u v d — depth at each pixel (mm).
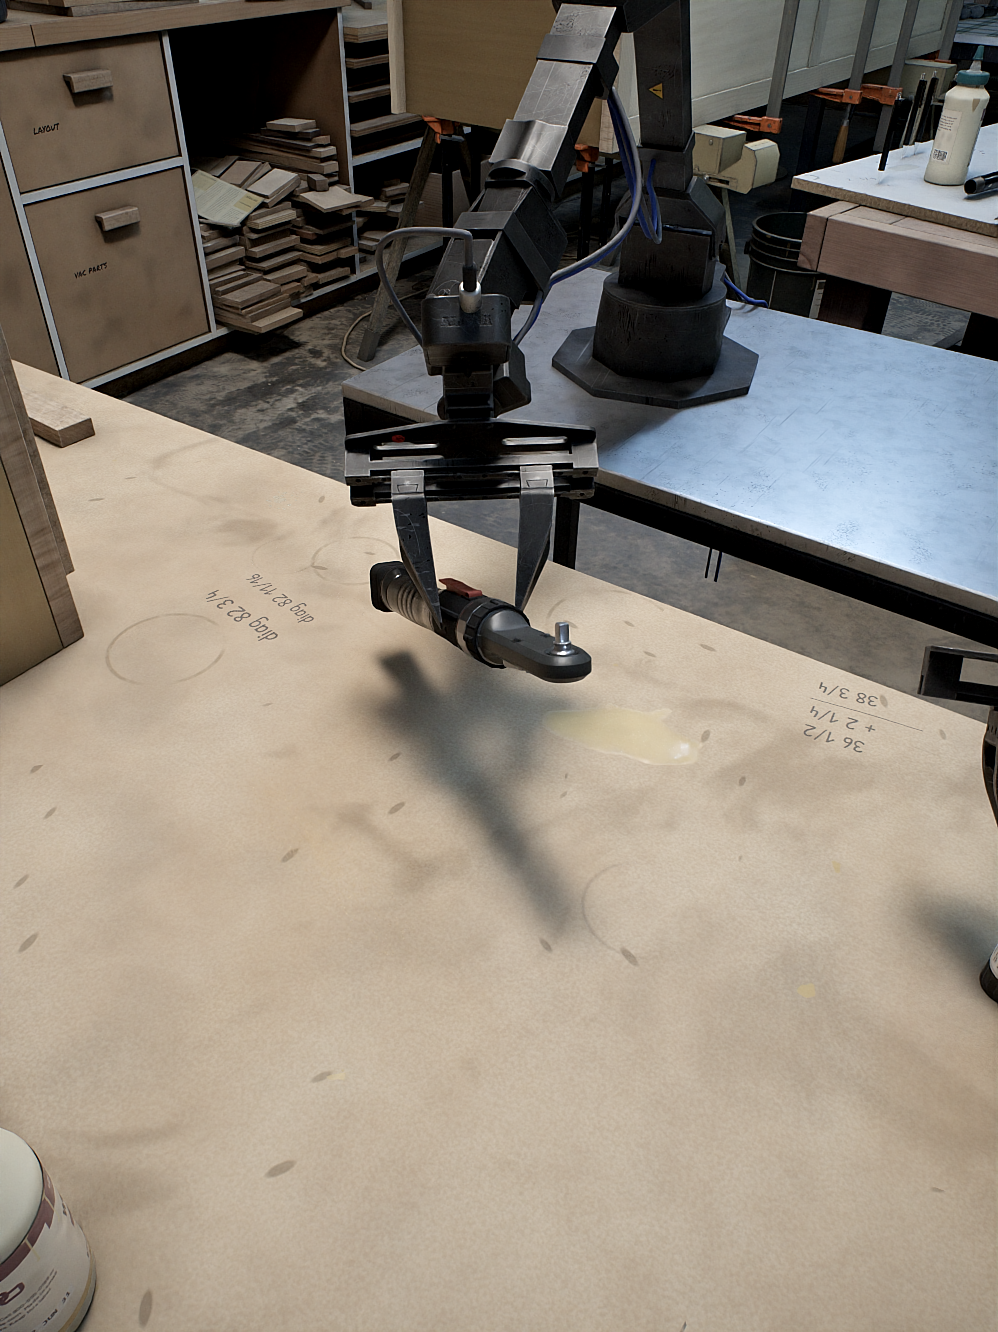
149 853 579
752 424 941
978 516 814
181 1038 489
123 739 653
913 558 763
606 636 747
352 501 610
